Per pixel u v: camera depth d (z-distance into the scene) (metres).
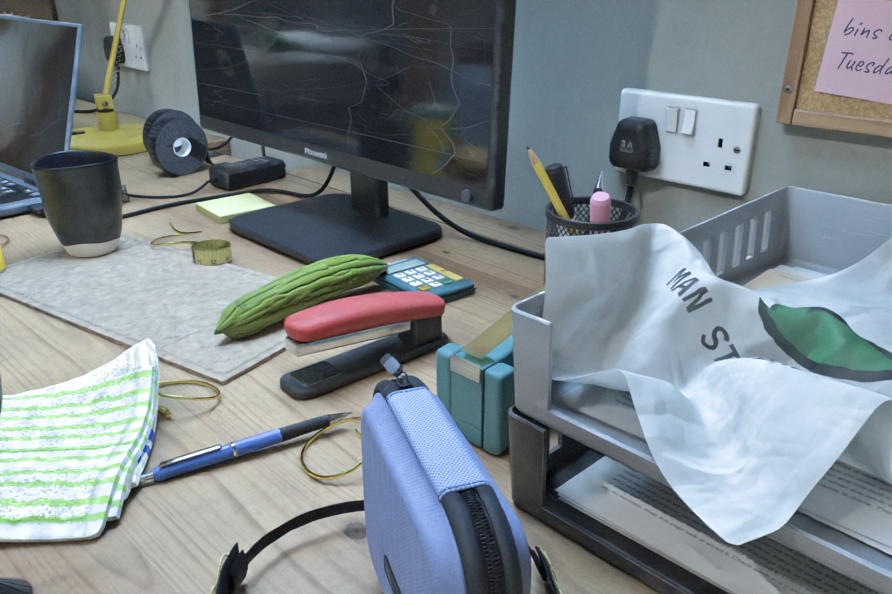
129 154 1.298
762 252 0.628
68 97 1.002
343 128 0.830
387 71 0.758
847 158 0.669
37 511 0.444
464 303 0.737
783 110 0.681
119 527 0.448
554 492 0.469
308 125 0.874
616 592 0.401
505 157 0.697
